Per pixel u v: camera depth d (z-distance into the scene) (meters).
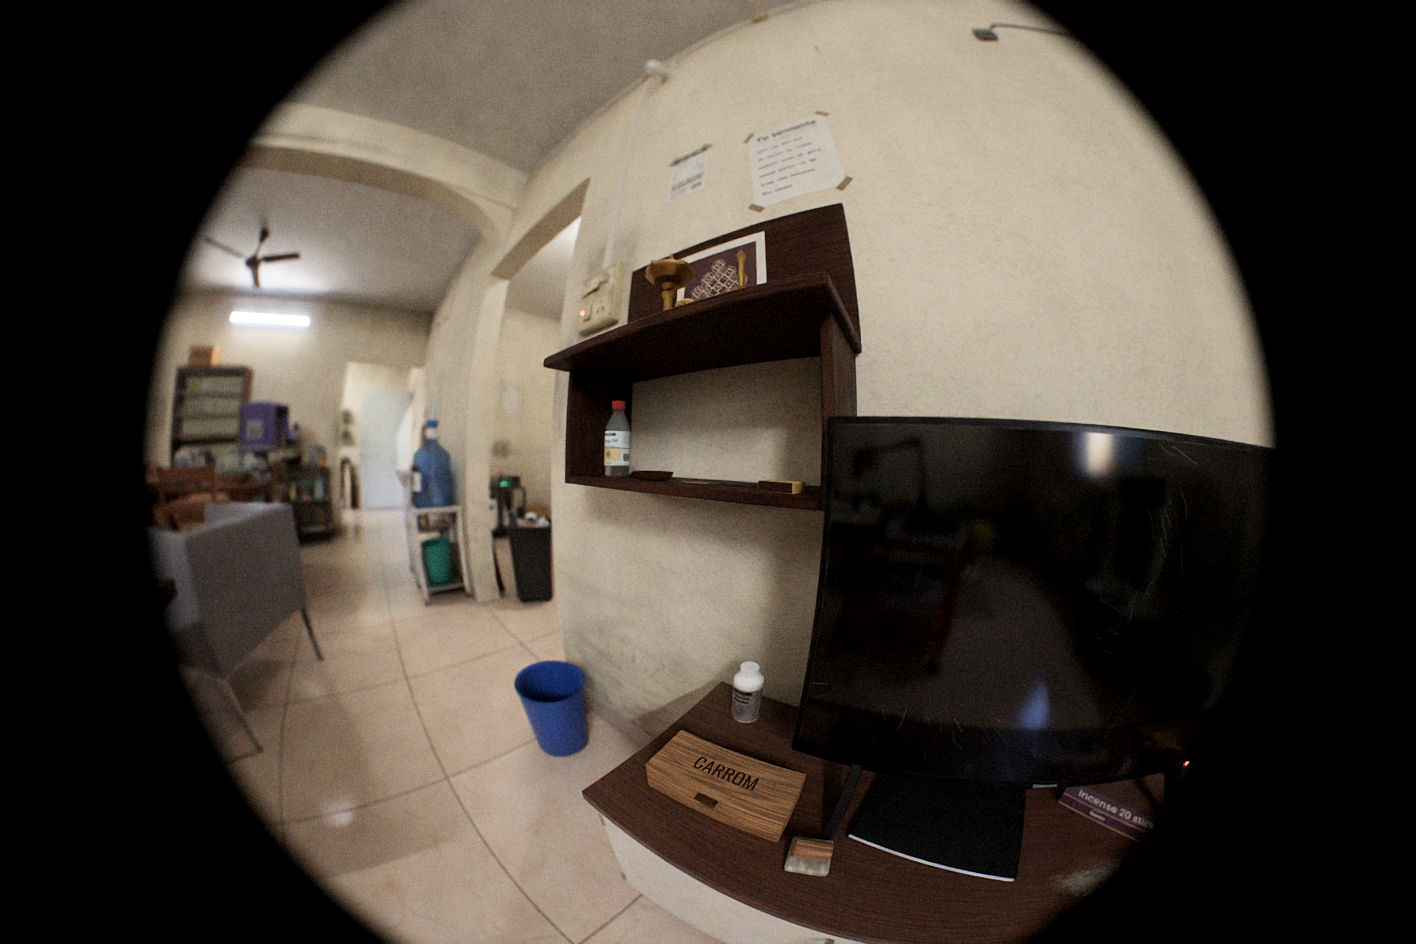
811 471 0.541
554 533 1.006
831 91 0.423
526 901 0.223
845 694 0.303
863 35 0.313
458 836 0.321
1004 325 0.343
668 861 0.204
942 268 0.388
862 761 0.282
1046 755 0.150
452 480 1.873
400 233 1.493
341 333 2.070
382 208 1.135
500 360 3.451
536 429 3.991
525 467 3.885
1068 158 0.172
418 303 2.715
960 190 0.337
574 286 0.945
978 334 0.371
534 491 4.011
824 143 0.464
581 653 0.966
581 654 0.966
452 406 1.890
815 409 0.533
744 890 0.160
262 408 1.003
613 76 0.798
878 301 0.458
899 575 0.279
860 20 0.291
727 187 0.607
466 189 1.119
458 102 0.653
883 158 0.404
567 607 0.990
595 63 0.696
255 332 1.019
